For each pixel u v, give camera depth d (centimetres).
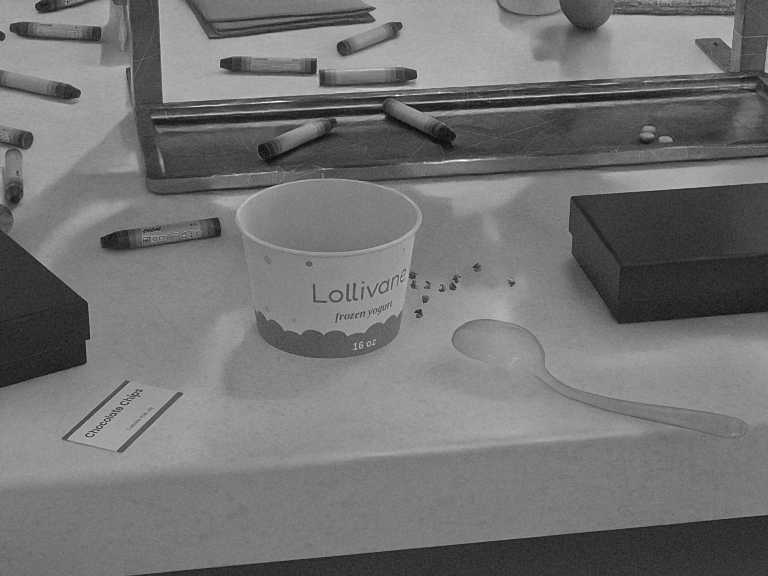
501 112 156.3
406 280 119.6
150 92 154.1
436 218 137.7
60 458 107.3
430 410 112.7
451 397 114.1
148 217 137.4
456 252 132.6
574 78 164.8
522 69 166.7
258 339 120.6
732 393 114.9
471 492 110.8
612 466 111.8
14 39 172.6
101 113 156.0
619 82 159.9
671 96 160.1
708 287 122.4
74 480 105.9
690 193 130.7
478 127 153.2
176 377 116.0
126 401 112.9
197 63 167.2
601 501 112.8
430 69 166.5
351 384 115.4
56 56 168.5
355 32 175.3
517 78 164.6
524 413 112.5
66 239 133.8
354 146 149.2
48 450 108.1
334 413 112.2
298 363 117.7
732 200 129.6
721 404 113.7
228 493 107.9
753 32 161.5
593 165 146.2
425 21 178.4
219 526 108.7
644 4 180.8
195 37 173.6
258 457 107.8
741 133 152.6
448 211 138.9
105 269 129.5
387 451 108.8
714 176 145.4
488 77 164.8
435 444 109.4
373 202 123.7
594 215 127.1
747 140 148.3
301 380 115.8
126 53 169.4
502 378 116.3
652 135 150.2
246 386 115.1
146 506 107.2
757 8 160.6
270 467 107.7
